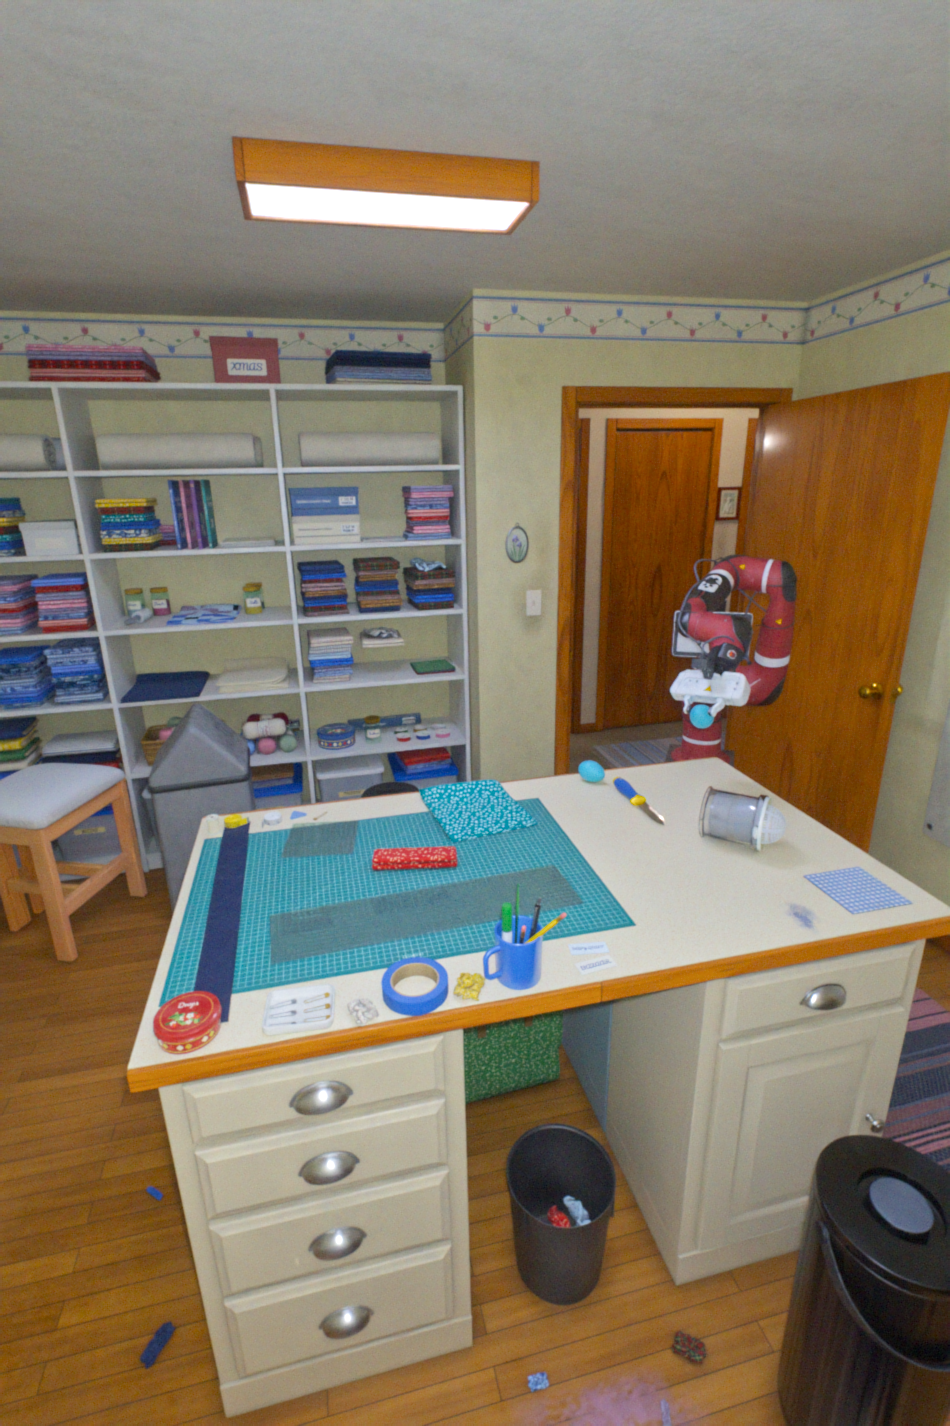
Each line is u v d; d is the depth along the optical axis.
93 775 2.727
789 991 1.297
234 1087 1.079
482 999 1.126
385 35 1.150
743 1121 1.392
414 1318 1.332
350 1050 1.125
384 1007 1.113
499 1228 1.642
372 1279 1.273
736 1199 1.460
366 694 3.639
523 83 1.297
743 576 2.119
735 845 1.582
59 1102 2.010
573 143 1.530
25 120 1.385
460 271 2.424
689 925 1.301
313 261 2.282
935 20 1.144
